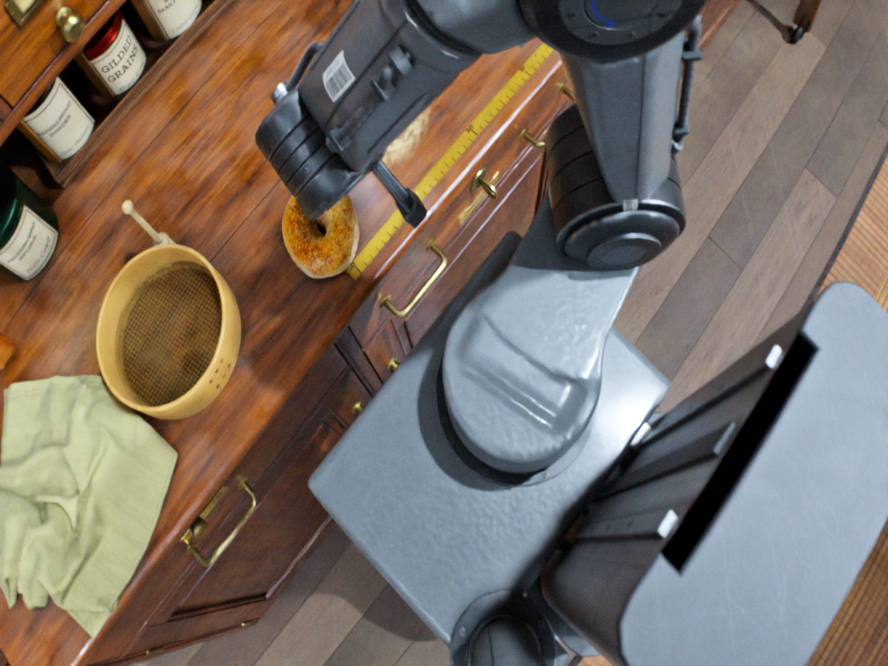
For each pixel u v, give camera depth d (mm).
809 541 254
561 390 468
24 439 676
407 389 559
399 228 714
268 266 712
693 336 1585
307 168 387
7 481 652
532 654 349
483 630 483
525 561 519
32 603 603
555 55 759
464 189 828
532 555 520
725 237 1643
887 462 260
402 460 544
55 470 658
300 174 391
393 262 709
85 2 535
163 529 646
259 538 1025
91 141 749
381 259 706
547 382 469
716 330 1584
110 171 757
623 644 250
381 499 537
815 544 254
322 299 699
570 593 409
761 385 285
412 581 520
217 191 739
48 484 658
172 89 781
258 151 749
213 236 725
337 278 703
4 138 543
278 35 790
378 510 535
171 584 796
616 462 535
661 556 259
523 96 747
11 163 775
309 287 703
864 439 263
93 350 700
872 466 260
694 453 313
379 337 907
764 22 1809
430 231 820
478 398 478
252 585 1171
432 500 535
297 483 1018
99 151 766
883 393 268
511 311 490
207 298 707
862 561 250
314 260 678
